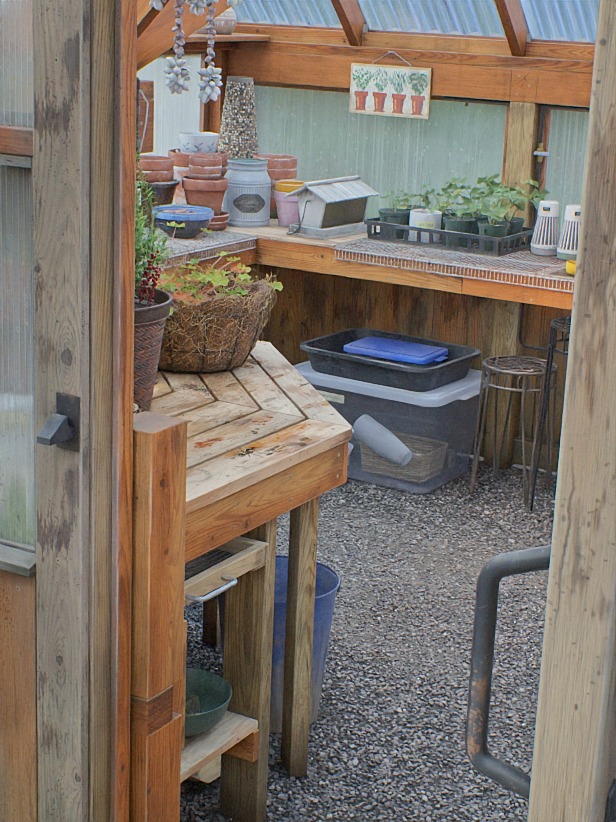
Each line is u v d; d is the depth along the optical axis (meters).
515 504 5.034
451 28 5.228
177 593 2.346
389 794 3.203
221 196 5.147
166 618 2.331
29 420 2.225
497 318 5.291
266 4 5.503
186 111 5.586
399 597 4.242
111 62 2.048
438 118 5.322
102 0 2.010
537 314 5.309
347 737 3.439
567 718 0.834
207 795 3.171
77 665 2.236
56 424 2.114
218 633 3.864
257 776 3.018
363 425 5.158
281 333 5.865
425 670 3.786
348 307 5.690
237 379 3.352
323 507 4.939
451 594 4.267
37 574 2.238
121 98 2.060
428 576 4.390
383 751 3.387
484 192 5.292
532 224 5.182
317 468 2.930
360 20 5.317
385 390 5.019
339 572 4.395
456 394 5.037
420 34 5.290
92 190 2.064
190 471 2.701
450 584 4.345
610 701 0.834
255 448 2.849
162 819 2.421
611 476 0.793
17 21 2.083
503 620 4.101
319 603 3.358
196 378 3.330
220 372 3.388
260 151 5.719
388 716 3.548
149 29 3.147
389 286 5.583
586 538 0.806
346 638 3.957
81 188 2.049
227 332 3.311
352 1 5.248
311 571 3.127
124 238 2.118
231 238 5.031
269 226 5.297
